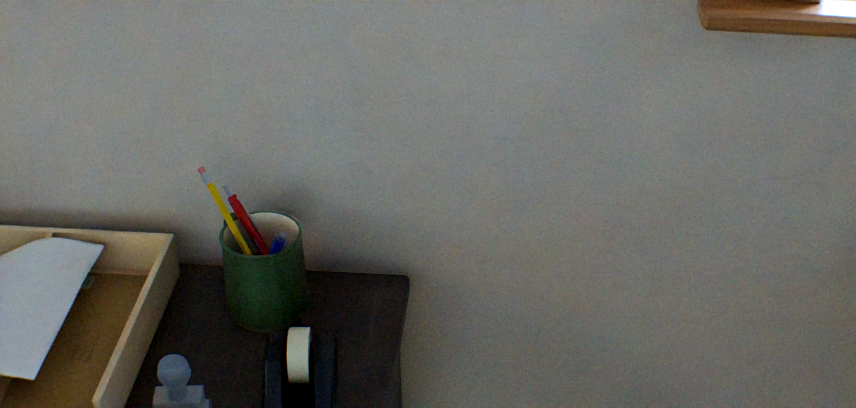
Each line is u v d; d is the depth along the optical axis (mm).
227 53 1153
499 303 1292
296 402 1062
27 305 1115
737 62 1109
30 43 1164
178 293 1219
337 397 1085
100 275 1235
